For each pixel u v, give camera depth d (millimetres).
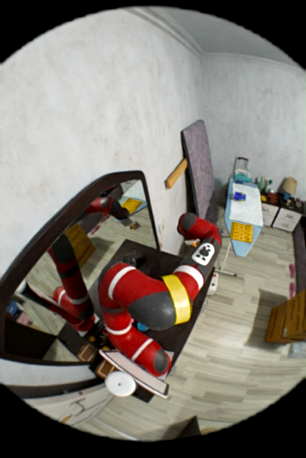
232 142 1875
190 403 733
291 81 679
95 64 305
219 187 2551
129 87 489
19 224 305
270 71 771
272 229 2072
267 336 1028
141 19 271
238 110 1476
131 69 445
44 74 198
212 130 1903
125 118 545
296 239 1678
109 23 201
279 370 669
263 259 1769
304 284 1120
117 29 249
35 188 328
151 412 696
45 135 301
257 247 1927
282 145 1435
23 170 281
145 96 599
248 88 1155
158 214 1078
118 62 373
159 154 882
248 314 1335
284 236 1915
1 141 199
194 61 1016
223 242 2125
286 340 760
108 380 243
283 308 1010
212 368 1006
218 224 2381
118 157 588
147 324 277
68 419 252
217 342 1213
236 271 1765
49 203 380
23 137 248
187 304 292
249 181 1640
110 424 535
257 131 1538
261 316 1260
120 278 339
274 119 1258
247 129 1605
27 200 314
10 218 278
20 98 186
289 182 1563
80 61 256
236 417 404
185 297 300
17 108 195
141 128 659
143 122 657
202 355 1147
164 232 1271
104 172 546
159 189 998
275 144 1497
